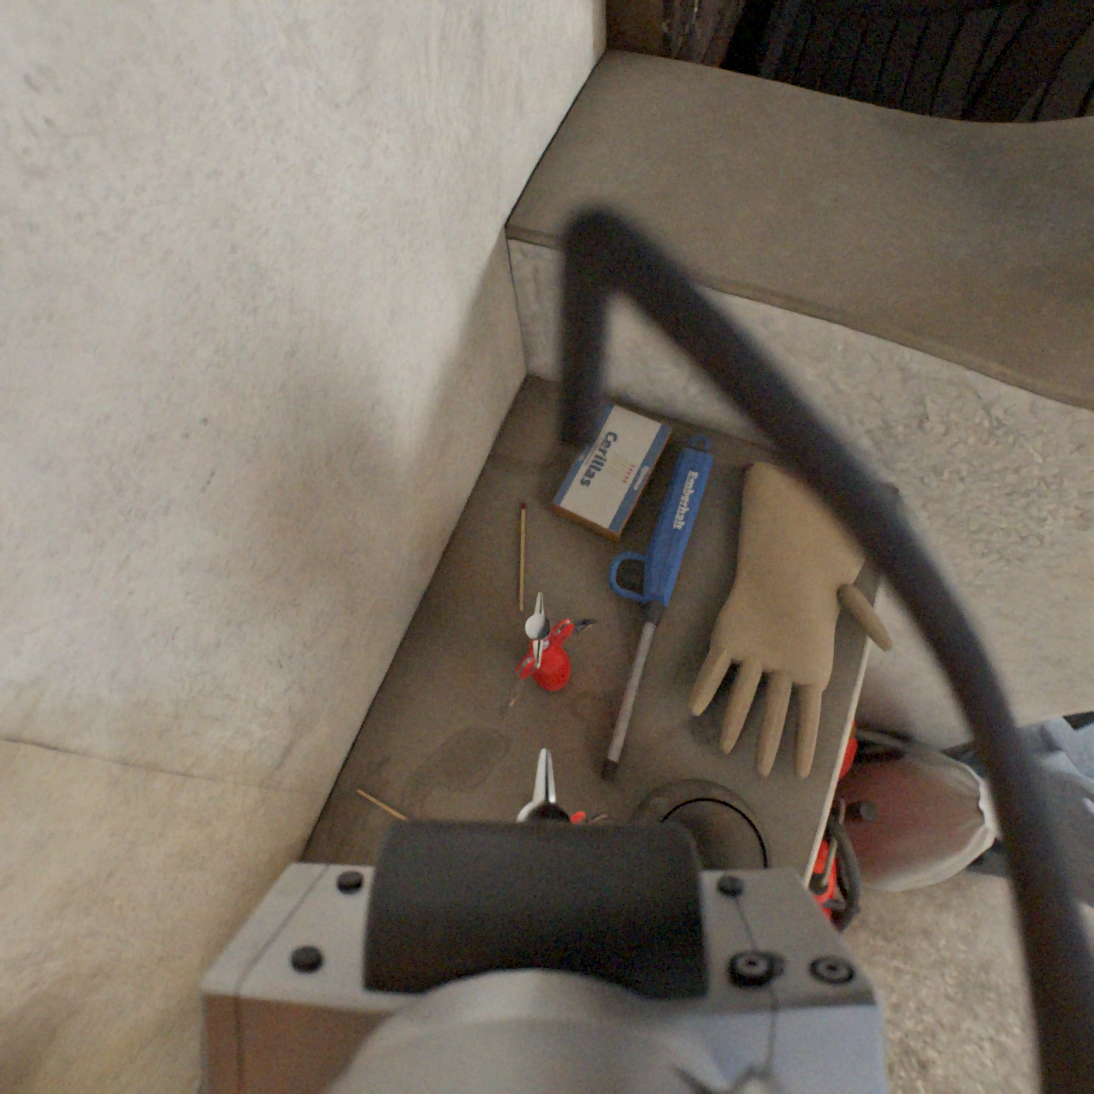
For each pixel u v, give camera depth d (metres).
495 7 0.363
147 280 0.220
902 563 0.051
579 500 0.554
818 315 0.428
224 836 0.378
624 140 0.498
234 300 0.263
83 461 0.219
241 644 0.342
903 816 0.956
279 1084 0.105
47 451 0.204
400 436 0.433
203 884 0.369
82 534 0.228
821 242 0.441
